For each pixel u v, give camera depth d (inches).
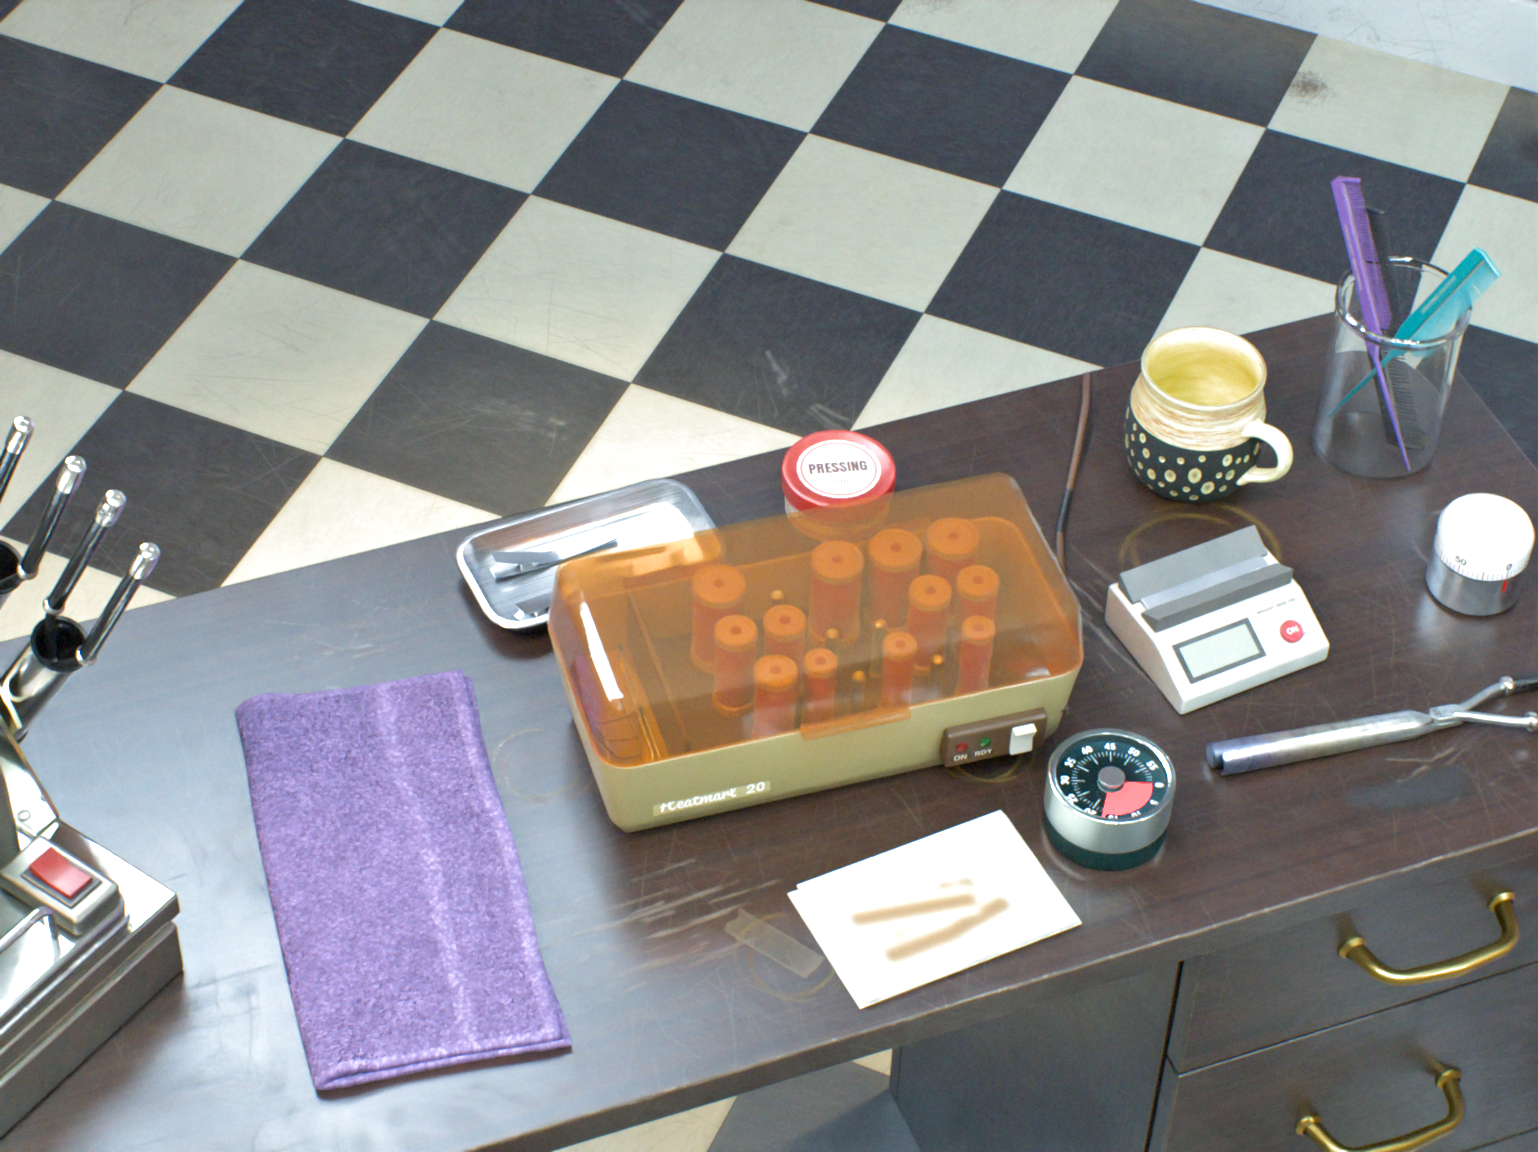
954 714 77.95
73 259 138.83
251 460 130.28
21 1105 71.94
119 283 137.79
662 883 77.38
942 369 135.00
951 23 152.18
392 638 82.86
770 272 139.18
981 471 87.67
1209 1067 83.93
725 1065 73.69
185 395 132.92
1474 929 84.05
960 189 143.45
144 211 141.20
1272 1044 84.45
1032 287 138.83
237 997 74.75
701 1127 108.06
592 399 133.26
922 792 79.57
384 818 78.09
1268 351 91.38
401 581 84.30
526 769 79.83
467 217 141.37
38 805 75.35
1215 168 144.87
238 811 78.69
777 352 135.54
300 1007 74.24
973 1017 75.66
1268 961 81.42
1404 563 85.52
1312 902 77.65
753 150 145.10
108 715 80.80
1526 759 80.74
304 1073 73.29
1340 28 151.48
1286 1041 84.54
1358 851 78.53
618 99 147.53
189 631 82.88
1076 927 76.70
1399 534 86.29
